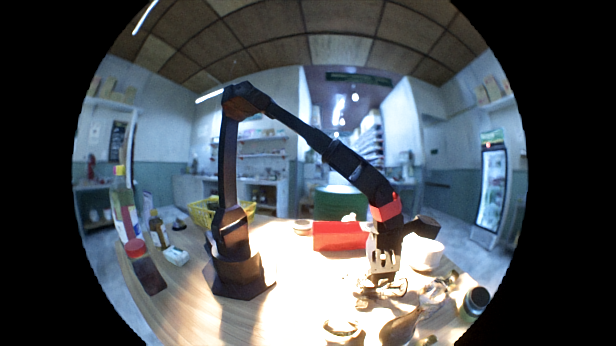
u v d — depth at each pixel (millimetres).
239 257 230
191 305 106
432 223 127
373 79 1954
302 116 2726
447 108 1517
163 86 1512
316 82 2886
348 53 1707
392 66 1691
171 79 1610
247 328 105
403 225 163
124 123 757
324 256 364
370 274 159
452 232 1107
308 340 93
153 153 1730
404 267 236
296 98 2300
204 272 212
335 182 7640
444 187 1935
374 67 1923
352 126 6205
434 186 2362
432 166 2471
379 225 173
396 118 2761
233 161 264
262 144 2455
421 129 1844
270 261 320
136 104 937
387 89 2590
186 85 2125
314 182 3126
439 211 2031
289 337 99
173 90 1872
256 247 280
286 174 2378
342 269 293
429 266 167
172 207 2304
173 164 2384
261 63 2097
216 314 114
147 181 1587
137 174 1301
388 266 125
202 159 2780
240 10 681
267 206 1915
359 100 3552
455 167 1558
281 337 98
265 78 2405
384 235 170
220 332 76
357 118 5081
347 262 323
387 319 101
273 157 2412
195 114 2851
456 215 1384
